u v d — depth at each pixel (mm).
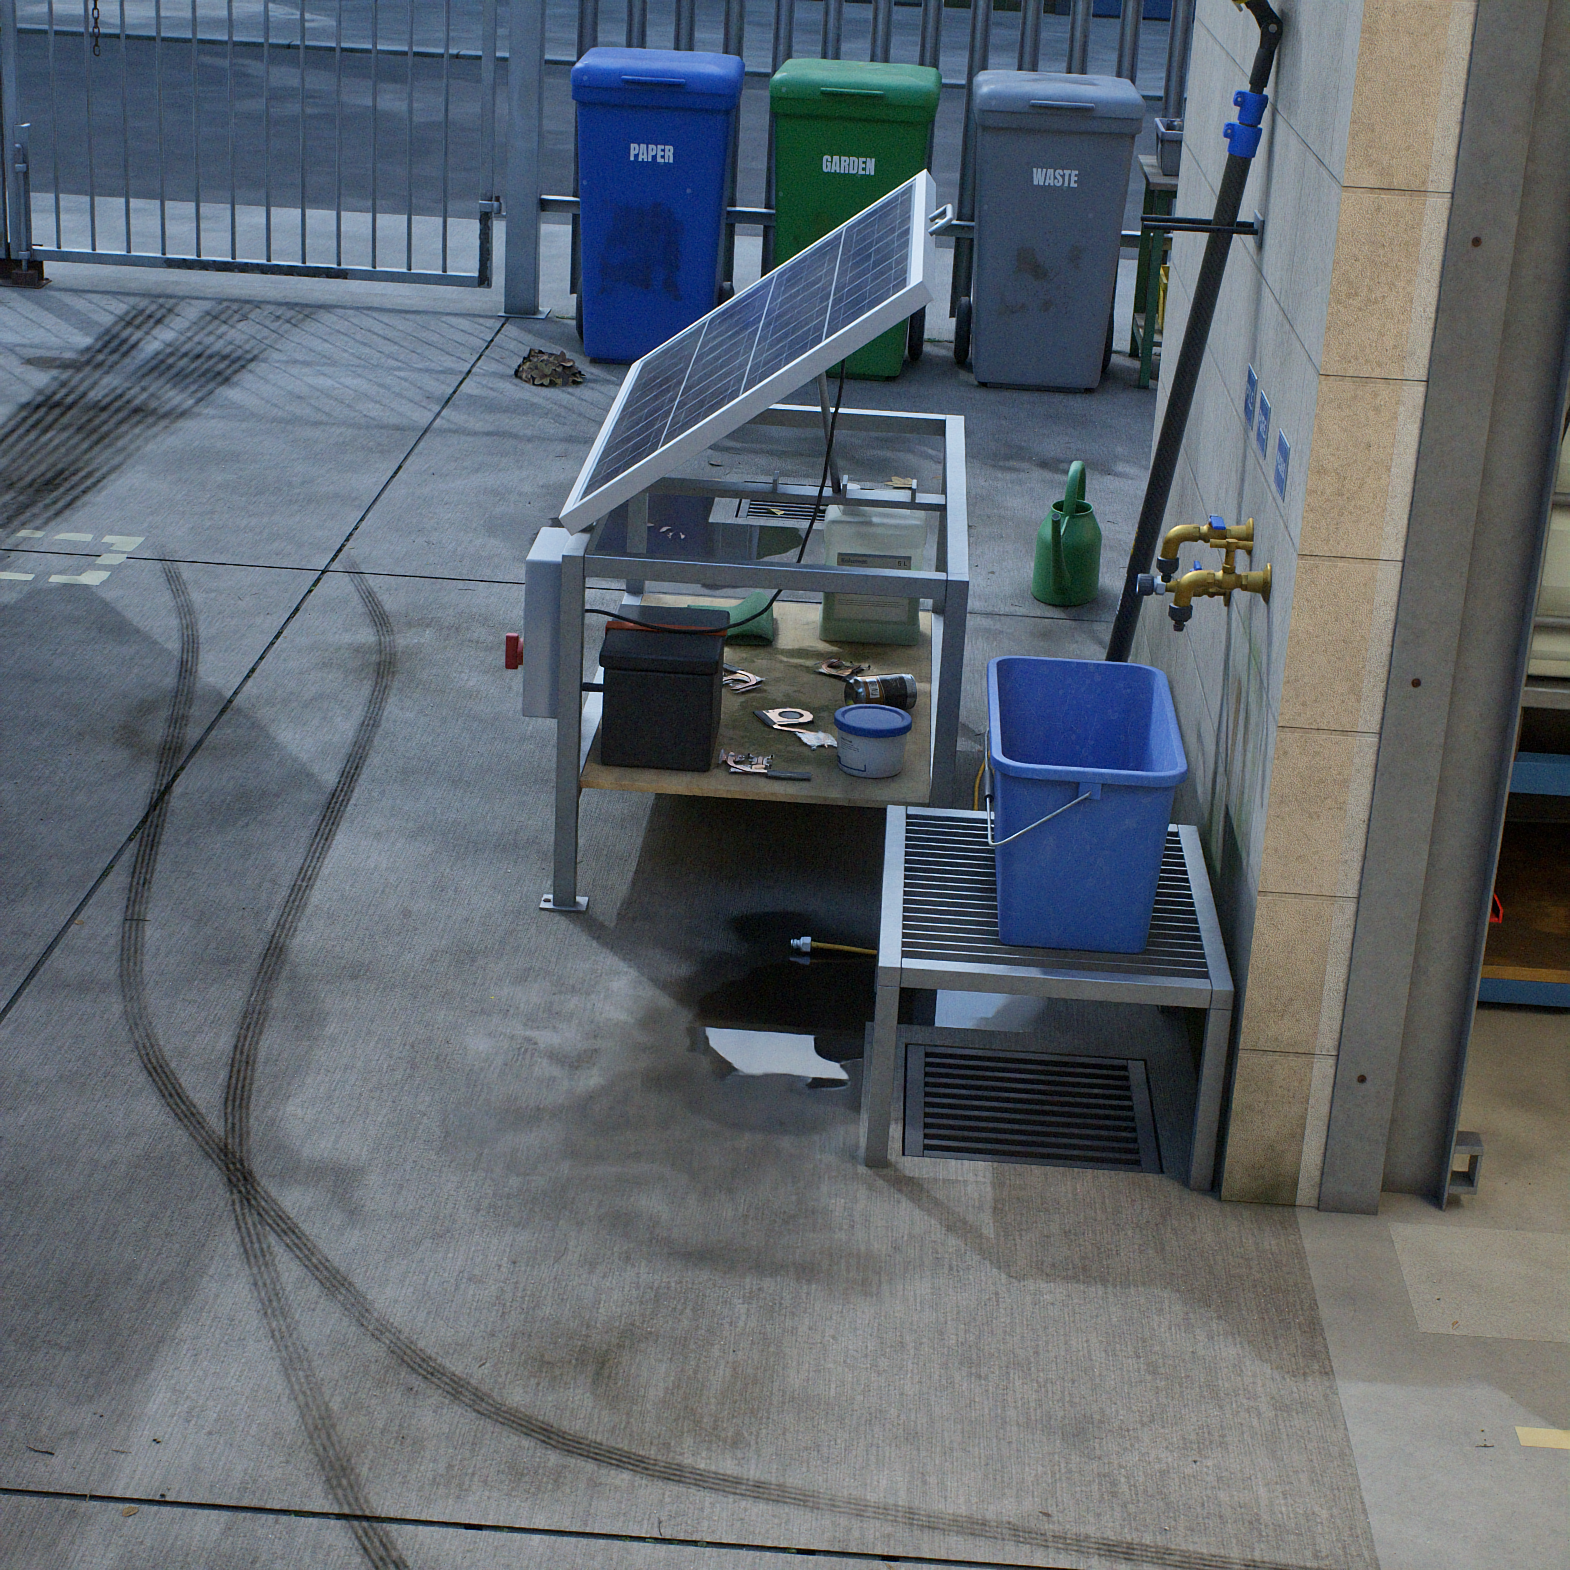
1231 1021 3867
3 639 5816
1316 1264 3711
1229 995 3779
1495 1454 3318
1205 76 5072
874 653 5328
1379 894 3681
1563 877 4811
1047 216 8257
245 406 7792
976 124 8938
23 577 6217
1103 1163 3943
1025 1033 4319
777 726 4905
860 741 4674
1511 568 3593
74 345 8386
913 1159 3923
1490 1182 3948
